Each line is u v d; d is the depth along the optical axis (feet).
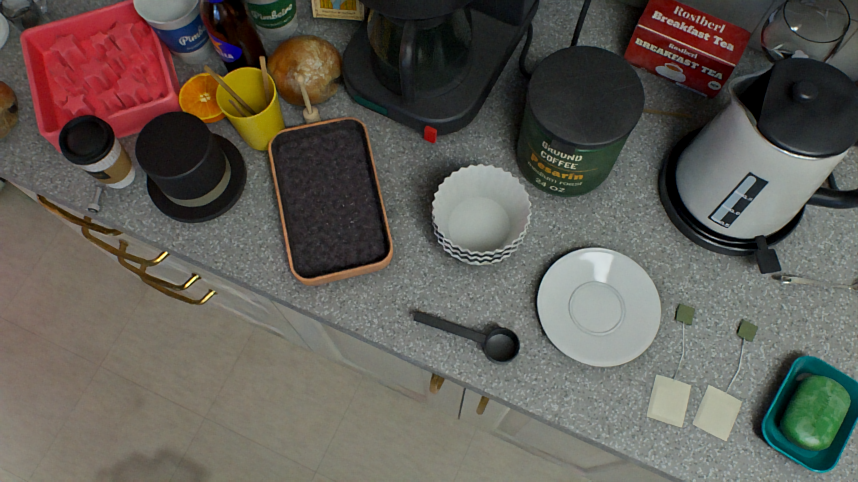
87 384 5.800
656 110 3.211
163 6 3.206
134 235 3.110
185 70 3.324
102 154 2.803
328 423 5.682
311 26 3.404
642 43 3.152
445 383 3.936
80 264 6.156
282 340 5.916
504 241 2.894
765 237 2.929
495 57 3.152
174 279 5.058
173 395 5.765
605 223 3.046
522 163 3.058
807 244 3.007
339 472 5.553
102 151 2.795
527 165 3.008
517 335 2.882
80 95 3.117
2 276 6.123
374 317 2.911
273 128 3.035
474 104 3.078
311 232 3.019
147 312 6.005
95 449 5.623
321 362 5.850
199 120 2.865
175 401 5.749
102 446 5.631
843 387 2.688
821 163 2.407
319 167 3.123
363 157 3.137
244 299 4.420
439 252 3.006
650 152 3.161
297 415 5.705
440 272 2.976
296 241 3.004
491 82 3.151
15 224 6.289
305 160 3.136
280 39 3.374
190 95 3.158
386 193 3.102
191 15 3.025
